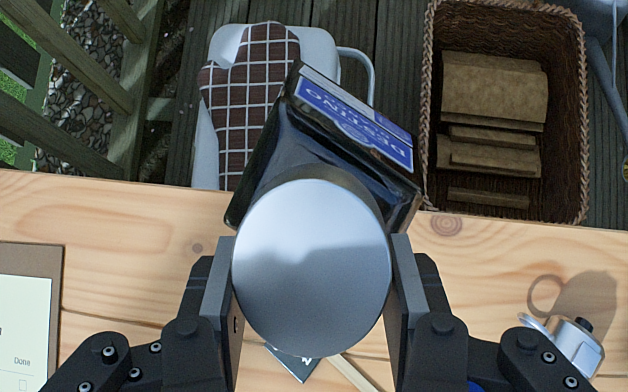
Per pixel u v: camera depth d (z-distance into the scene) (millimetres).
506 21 993
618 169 1067
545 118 1090
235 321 139
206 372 109
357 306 134
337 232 131
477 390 113
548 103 1081
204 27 1221
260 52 845
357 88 1158
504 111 1019
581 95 900
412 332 126
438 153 1045
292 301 135
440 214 383
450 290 373
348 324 135
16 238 416
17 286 406
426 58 945
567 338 320
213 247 397
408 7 1174
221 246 152
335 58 868
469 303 370
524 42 1045
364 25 1179
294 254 133
